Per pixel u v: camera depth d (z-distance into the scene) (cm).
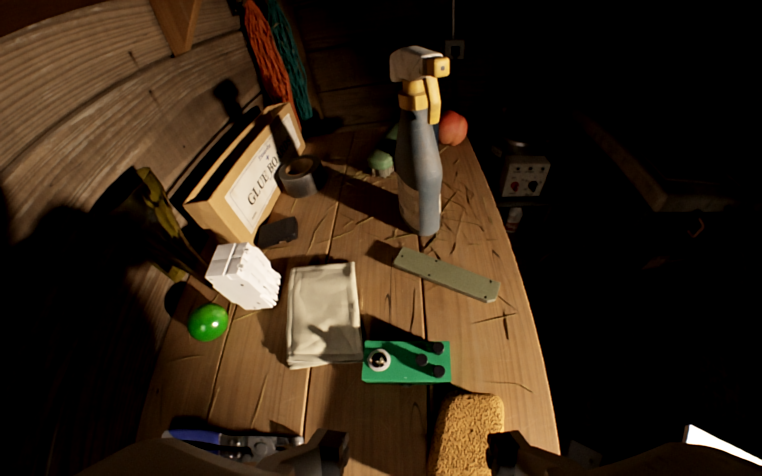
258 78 61.8
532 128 85.2
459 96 108.2
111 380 21.4
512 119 88.0
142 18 22.7
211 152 46.2
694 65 67.4
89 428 16.1
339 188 48.9
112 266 24.6
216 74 44.4
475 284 32.0
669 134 70.4
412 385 26.3
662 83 81.8
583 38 76.8
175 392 26.6
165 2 23.6
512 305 30.6
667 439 61.7
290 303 32.3
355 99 110.6
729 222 54.9
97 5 14.6
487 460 9.0
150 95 28.9
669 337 88.8
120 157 25.4
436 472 17.6
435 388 25.7
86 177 20.3
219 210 32.9
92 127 20.0
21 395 9.3
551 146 126.1
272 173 47.2
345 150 57.9
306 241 41.2
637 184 59.8
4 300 9.8
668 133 70.9
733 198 45.7
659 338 90.0
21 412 8.7
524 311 29.8
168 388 26.9
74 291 18.6
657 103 91.5
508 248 36.0
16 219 11.5
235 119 53.9
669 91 83.8
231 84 50.3
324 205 46.3
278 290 35.8
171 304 35.1
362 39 87.8
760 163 54.9
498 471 7.8
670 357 83.0
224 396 26.4
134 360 26.0
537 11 72.2
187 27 28.2
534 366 25.5
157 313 31.9
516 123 86.2
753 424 44.5
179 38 29.3
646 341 91.5
